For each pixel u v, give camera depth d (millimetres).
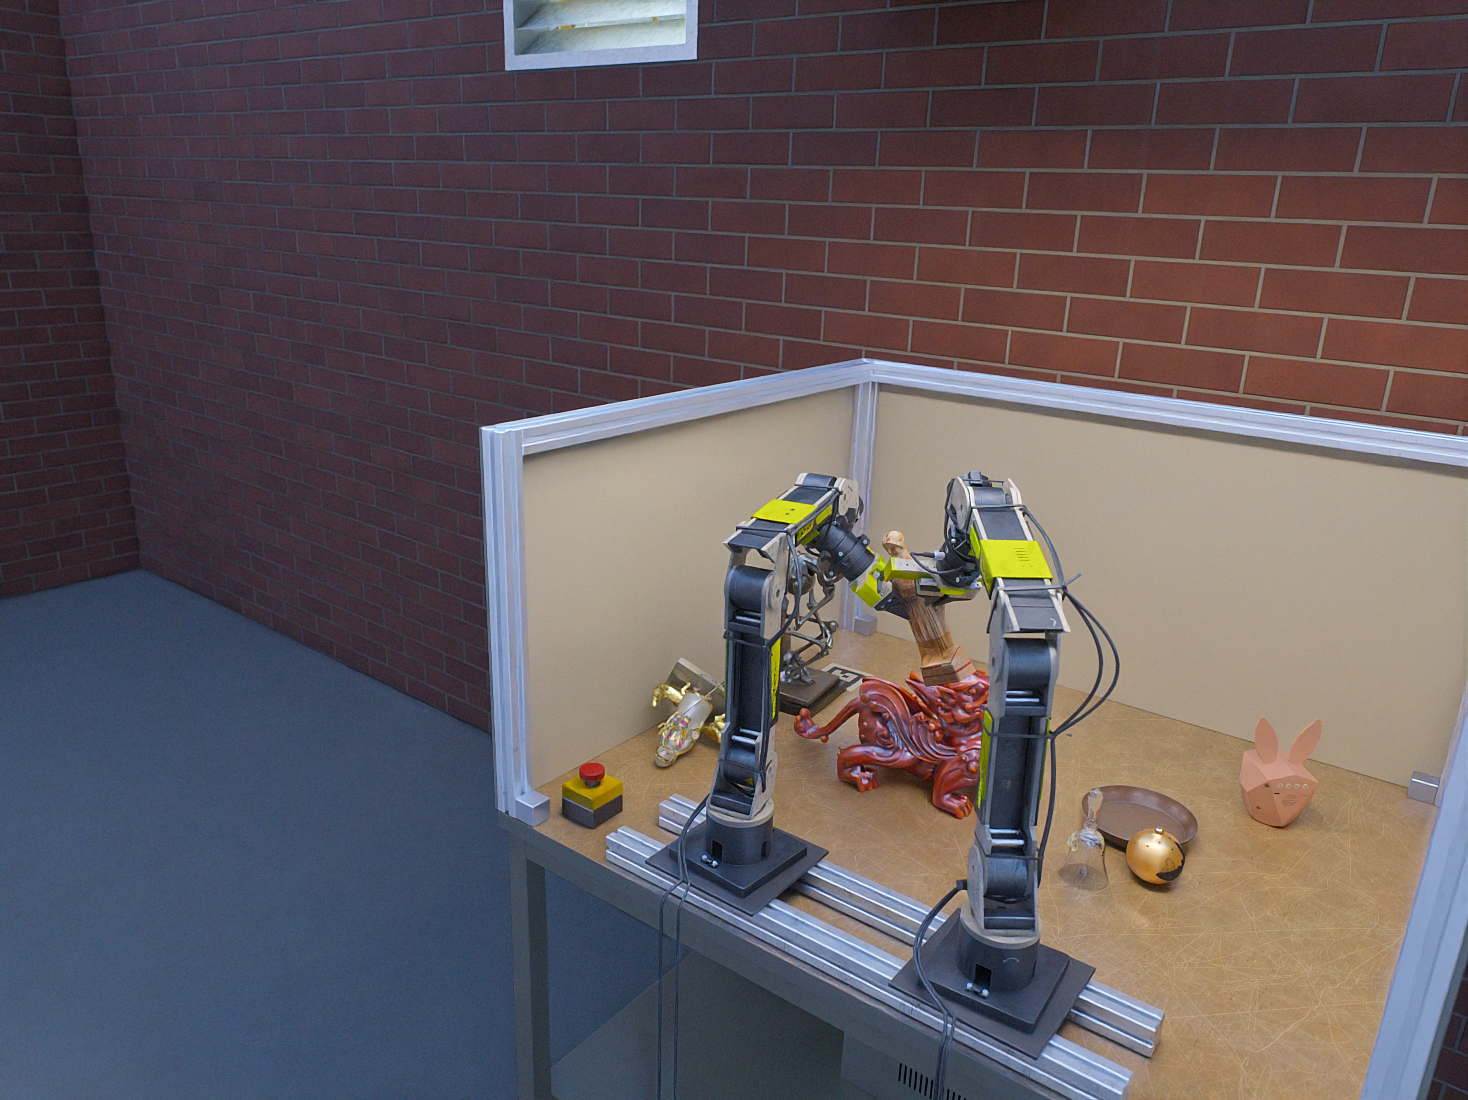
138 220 4267
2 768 3290
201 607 4582
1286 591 1899
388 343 3439
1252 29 1778
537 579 1651
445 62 2980
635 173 2655
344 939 2599
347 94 3277
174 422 4476
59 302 4499
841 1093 1894
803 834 1655
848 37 2224
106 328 4664
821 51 2269
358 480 3727
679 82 2511
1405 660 1811
